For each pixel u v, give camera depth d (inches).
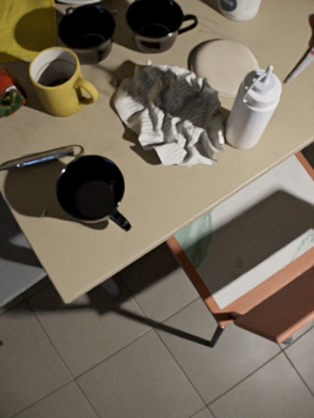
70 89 25.63
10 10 30.95
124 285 54.33
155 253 55.46
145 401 50.37
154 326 52.97
